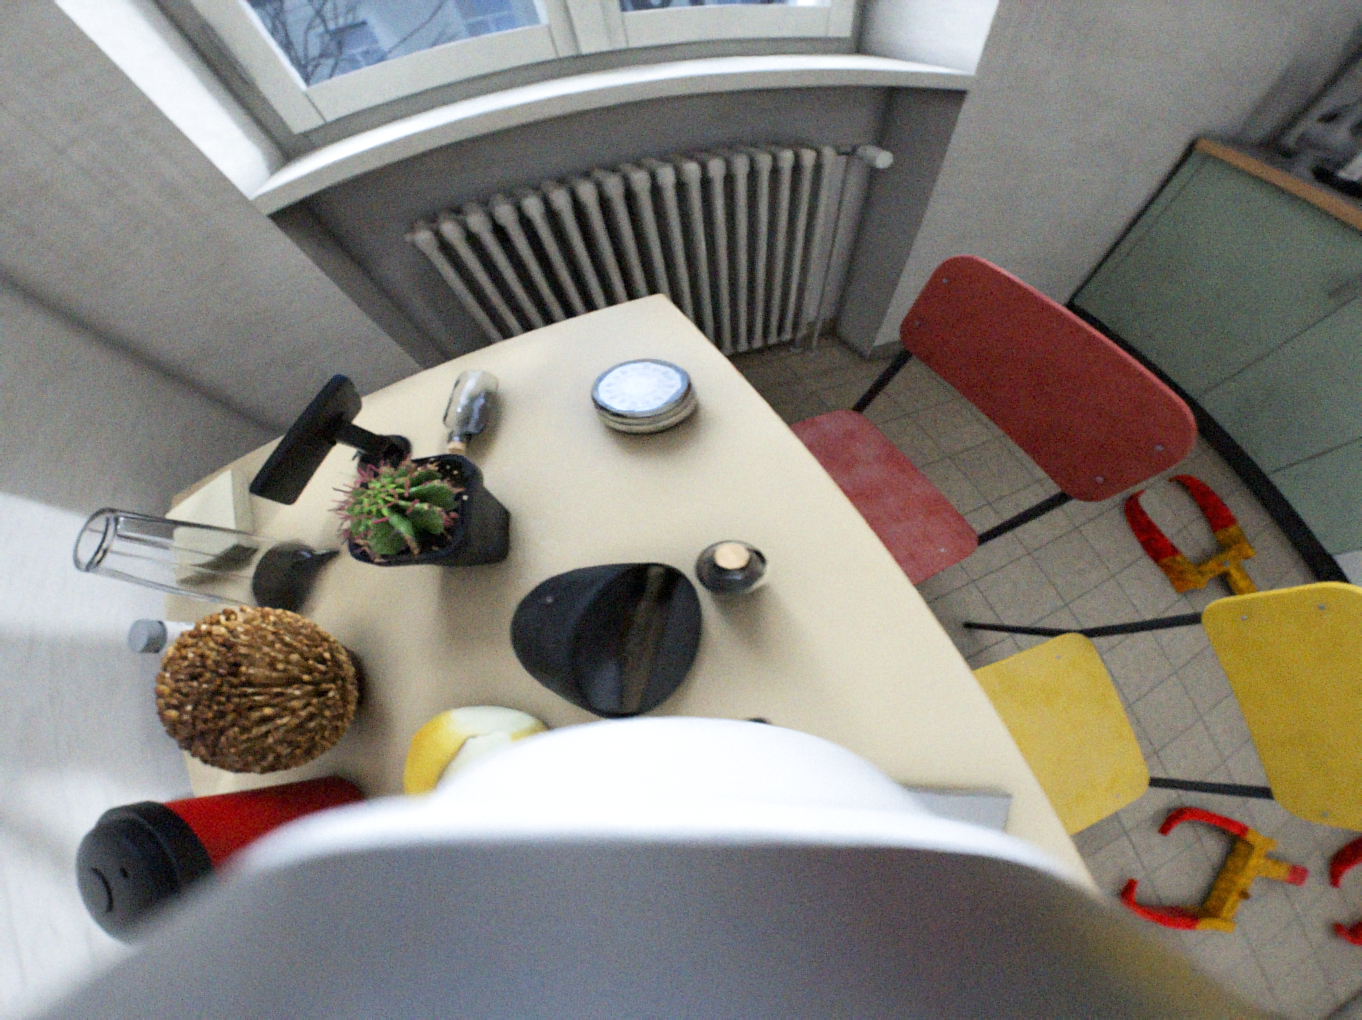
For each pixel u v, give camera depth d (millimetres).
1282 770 241
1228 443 1017
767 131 595
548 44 379
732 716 263
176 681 169
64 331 289
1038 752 449
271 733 195
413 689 282
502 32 340
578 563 316
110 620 279
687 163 545
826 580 297
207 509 344
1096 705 464
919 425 1189
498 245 591
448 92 420
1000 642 917
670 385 337
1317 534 782
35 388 253
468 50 352
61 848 128
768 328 1085
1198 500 994
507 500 343
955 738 241
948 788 226
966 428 1175
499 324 851
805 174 614
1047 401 398
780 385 1282
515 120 352
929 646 271
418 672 287
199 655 180
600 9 335
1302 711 233
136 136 184
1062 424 396
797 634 283
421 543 247
